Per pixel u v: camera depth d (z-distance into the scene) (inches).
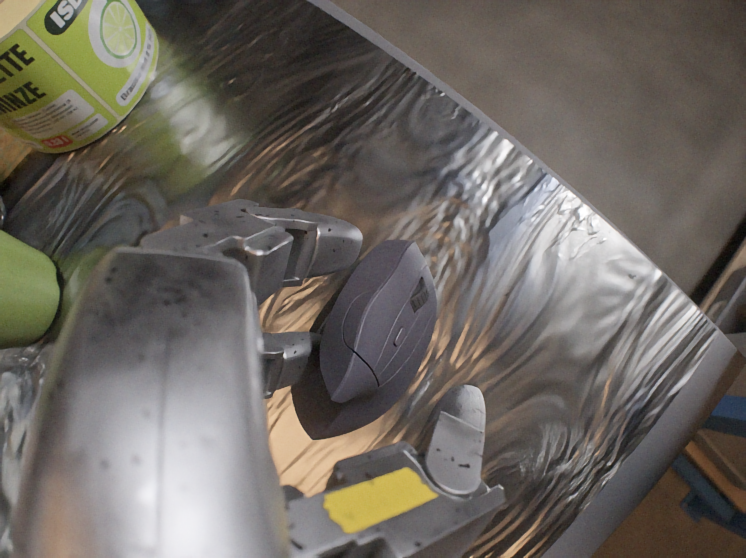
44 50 7.30
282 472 8.48
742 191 41.25
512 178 9.23
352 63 10.17
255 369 2.56
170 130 10.30
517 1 48.31
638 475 7.82
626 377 8.21
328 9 10.62
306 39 10.45
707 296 33.68
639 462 7.87
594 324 8.47
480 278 8.88
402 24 48.90
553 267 8.77
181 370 2.18
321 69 10.21
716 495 30.52
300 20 10.60
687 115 43.53
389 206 9.35
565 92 45.30
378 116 9.81
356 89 10.01
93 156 10.41
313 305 9.09
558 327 8.53
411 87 9.88
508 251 8.93
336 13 10.57
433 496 3.17
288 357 6.44
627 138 43.62
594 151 43.67
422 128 9.65
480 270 8.91
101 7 8.03
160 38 10.99
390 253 7.34
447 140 9.54
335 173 9.61
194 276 2.90
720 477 30.17
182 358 2.24
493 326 8.66
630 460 7.90
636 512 36.42
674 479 36.60
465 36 47.81
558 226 8.93
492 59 46.88
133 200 10.01
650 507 36.35
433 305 7.96
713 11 46.02
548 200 9.06
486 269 8.90
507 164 9.30
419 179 9.41
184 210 9.81
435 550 2.98
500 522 7.91
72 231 10.03
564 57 46.20
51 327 9.59
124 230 9.88
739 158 41.99
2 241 7.90
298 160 9.77
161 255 2.98
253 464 2.10
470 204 9.20
